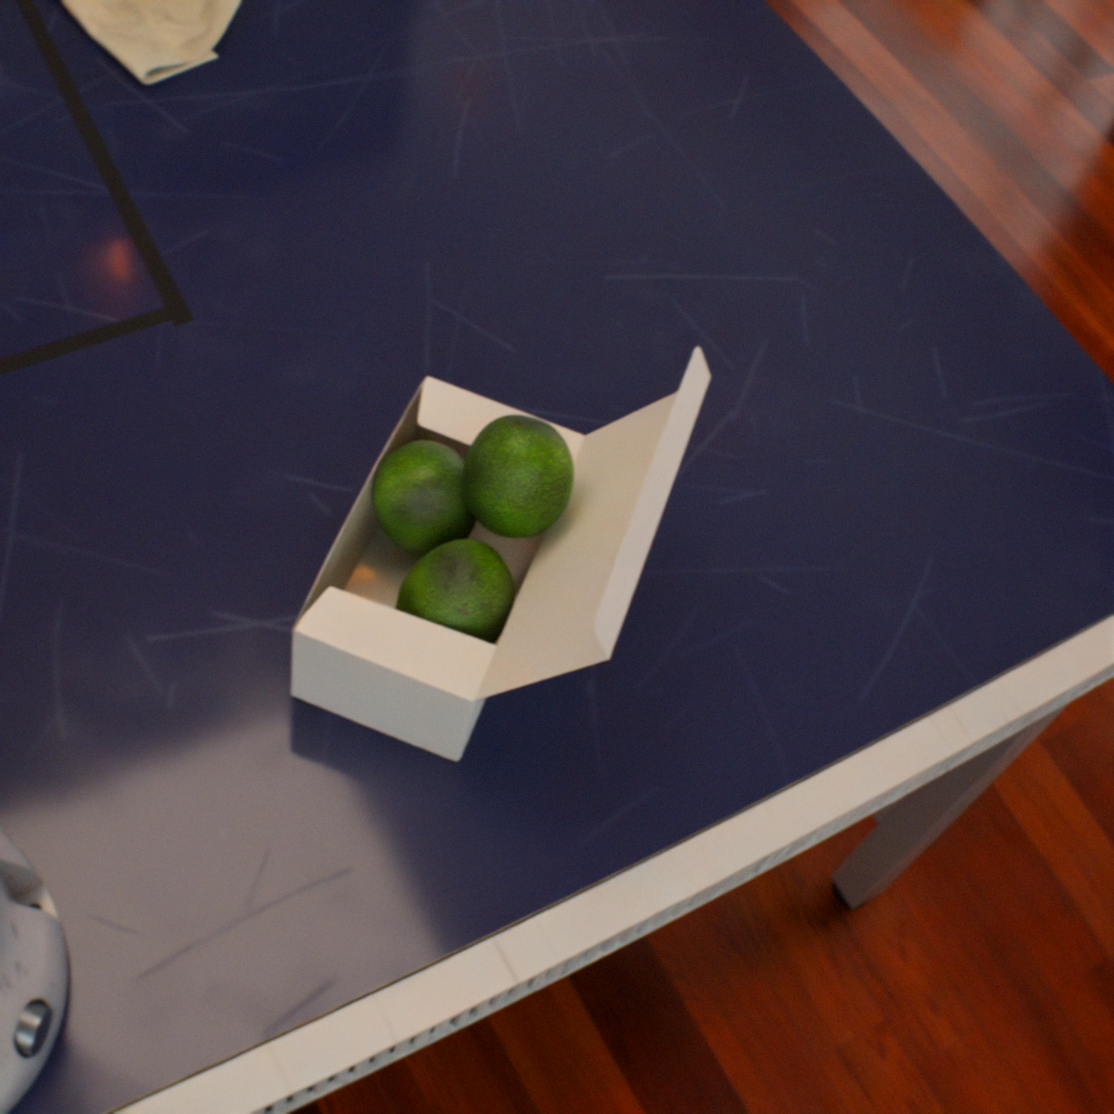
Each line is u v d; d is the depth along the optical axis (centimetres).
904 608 94.1
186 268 100.2
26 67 109.7
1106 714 187.0
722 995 156.9
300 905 76.2
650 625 90.0
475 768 82.6
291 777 80.3
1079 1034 160.6
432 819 80.3
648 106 119.0
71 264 98.7
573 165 113.1
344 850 78.4
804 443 100.7
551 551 80.7
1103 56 279.6
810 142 120.1
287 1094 70.7
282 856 77.6
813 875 167.0
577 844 81.0
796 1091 151.9
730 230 111.9
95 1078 69.1
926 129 252.5
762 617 91.8
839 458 100.4
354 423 94.9
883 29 268.8
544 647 74.2
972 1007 160.6
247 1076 70.9
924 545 97.4
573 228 108.9
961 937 165.4
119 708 80.7
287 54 115.3
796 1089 152.1
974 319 111.2
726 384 102.5
